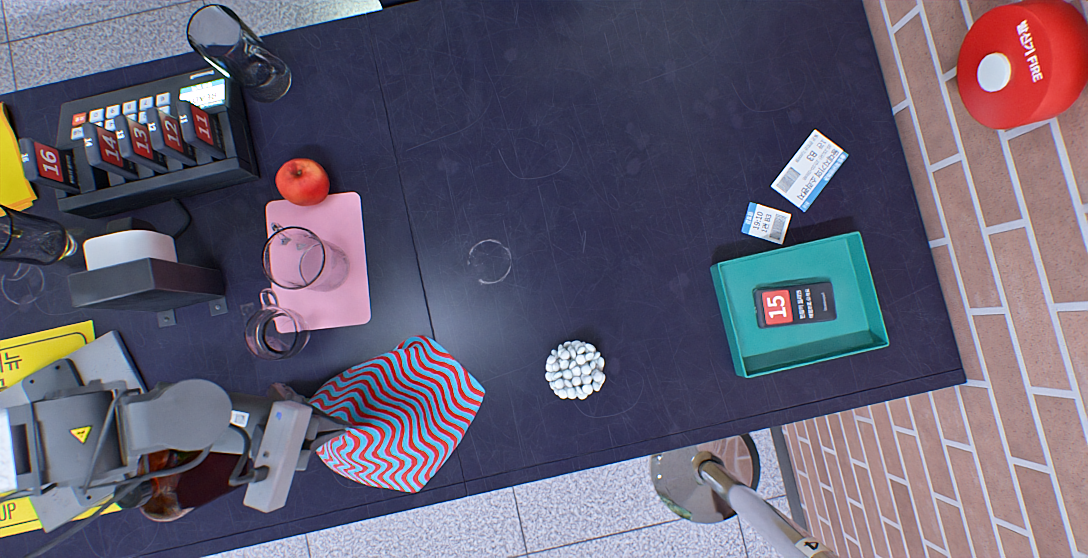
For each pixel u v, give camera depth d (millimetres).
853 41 872
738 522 1700
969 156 742
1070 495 704
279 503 521
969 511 899
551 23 879
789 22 875
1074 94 582
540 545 1702
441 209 861
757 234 853
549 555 1700
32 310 858
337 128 872
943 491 953
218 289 840
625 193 860
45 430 479
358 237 857
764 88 868
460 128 869
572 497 1711
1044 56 568
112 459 506
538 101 871
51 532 835
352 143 870
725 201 857
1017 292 715
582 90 871
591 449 835
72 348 852
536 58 876
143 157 763
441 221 860
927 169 822
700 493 1667
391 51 879
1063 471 707
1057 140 619
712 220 856
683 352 843
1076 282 634
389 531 1710
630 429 836
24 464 488
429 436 779
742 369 804
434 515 1712
